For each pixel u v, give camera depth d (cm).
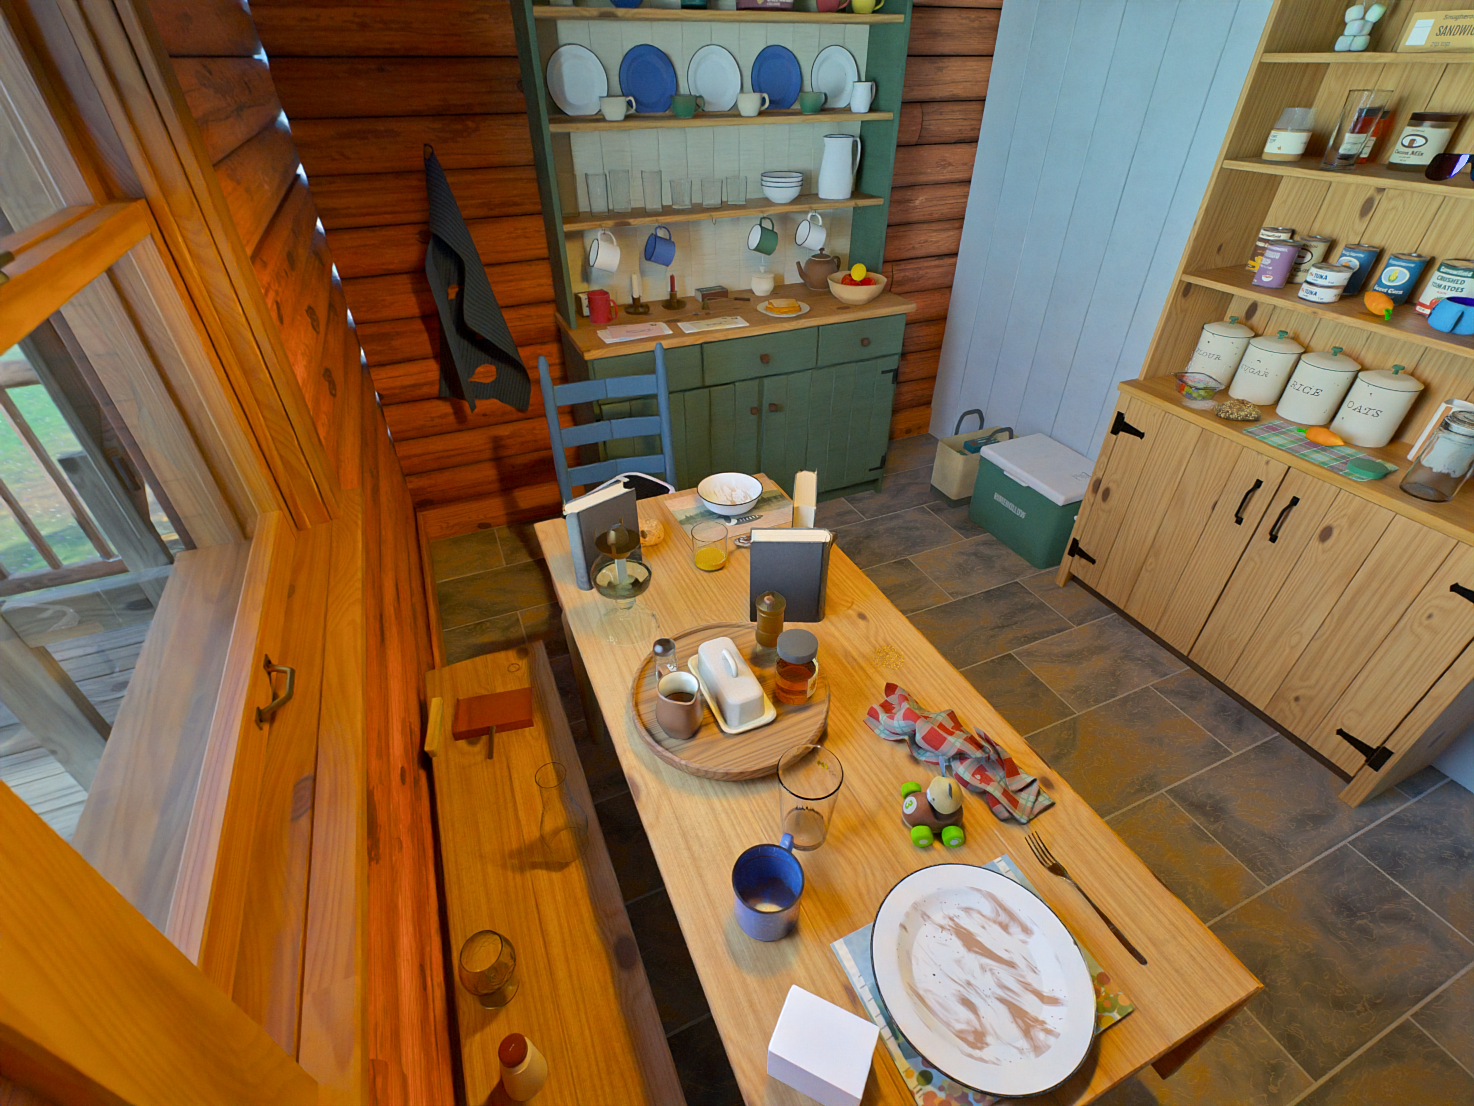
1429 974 153.4
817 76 250.3
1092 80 242.0
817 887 93.2
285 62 196.5
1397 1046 142.2
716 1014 80.9
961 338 333.7
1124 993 82.6
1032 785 104.8
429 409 264.2
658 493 198.6
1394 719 173.0
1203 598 212.4
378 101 208.6
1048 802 102.8
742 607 140.6
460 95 215.5
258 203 133.0
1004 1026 79.1
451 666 168.8
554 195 218.4
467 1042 104.4
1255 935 160.2
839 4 228.9
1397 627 167.7
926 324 340.0
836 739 113.4
